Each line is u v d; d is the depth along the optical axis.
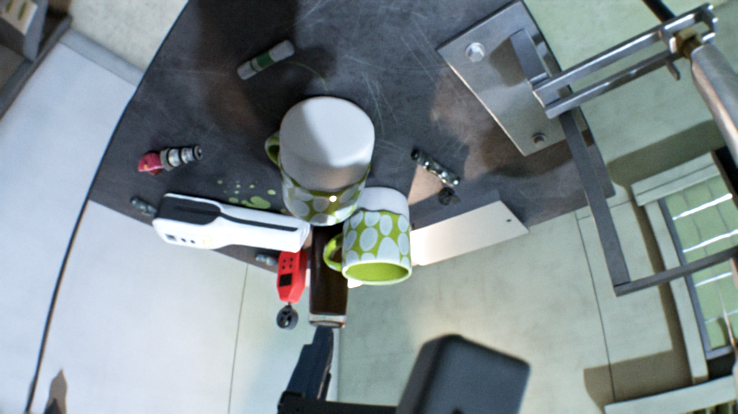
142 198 0.478
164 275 1.090
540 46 0.268
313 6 0.248
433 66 0.298
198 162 0.409
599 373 0.847
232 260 1.320
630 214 0.960
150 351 0.959
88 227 0.933
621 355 0.827
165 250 1.123
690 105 0.917
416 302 1.385
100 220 0.971
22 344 0.662
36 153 0.845
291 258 0.593
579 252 1.033
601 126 1.130
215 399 1.059
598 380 0.840
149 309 1.008
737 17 0.841
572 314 0.972
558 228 1.113
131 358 0.904
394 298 1.467
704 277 0.716
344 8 0.250
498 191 0.459
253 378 1.199
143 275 1.032
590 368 0.870
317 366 0.189
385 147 0.392
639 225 0.929
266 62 0.276
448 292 1.306
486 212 0.477
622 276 0.240
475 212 0.477
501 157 0.405
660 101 0.998
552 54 0.282
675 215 0.828
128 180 0.438
